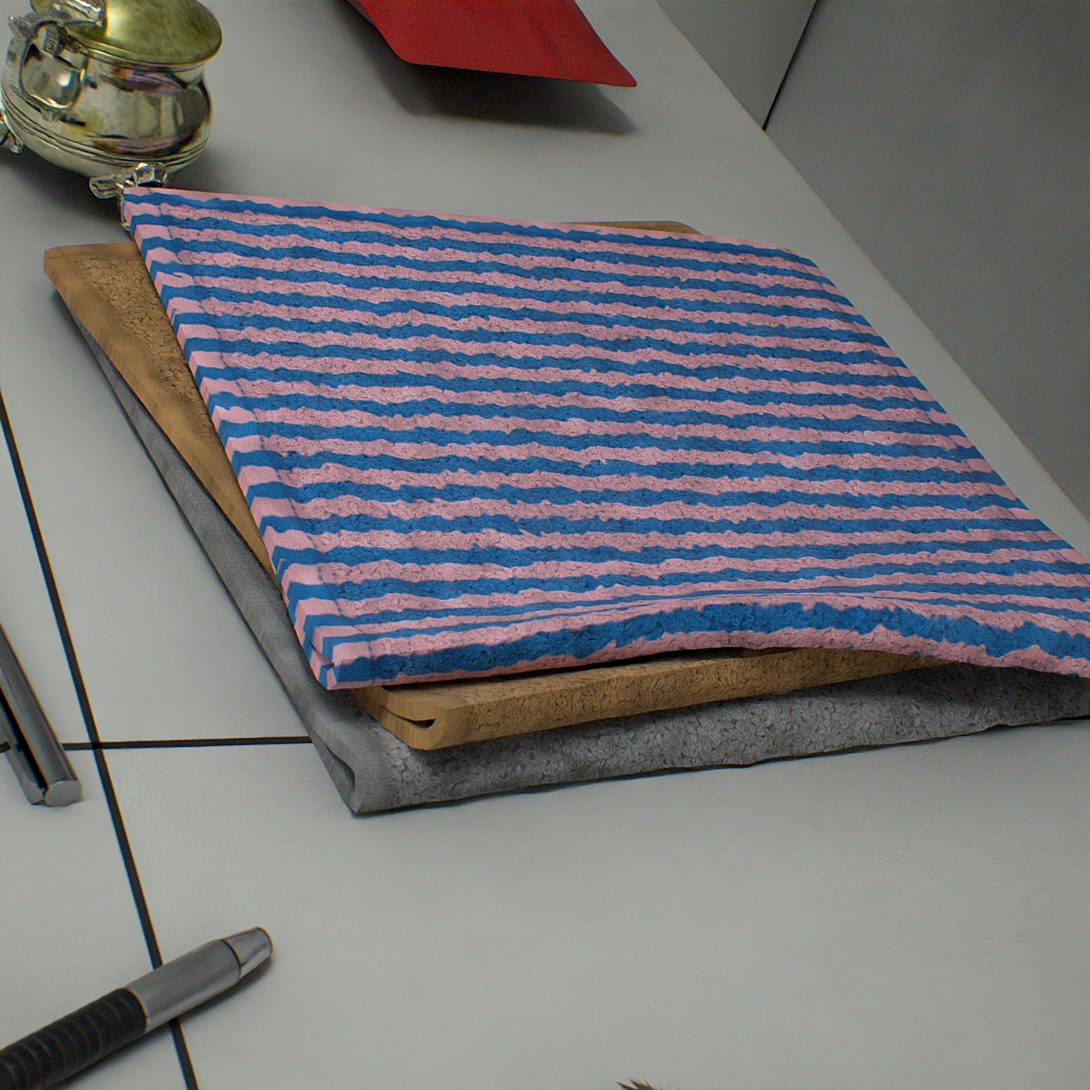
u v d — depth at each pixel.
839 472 0.572
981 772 0.524
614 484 0.530
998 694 0.539
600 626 0.458
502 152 0.721
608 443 0.544
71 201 0.601
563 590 0.484
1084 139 1.002
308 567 0.462
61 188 0.605
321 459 0.496
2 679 0.428
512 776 0.455
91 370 0.537
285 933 0.407
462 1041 0.400
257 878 0.416
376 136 0.699
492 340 0.567
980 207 1.069
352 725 0.447
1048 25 1.026
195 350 0.516
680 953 0.438
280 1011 0.392
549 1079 0.400
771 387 0.598
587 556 0.500
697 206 0.738
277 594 0.476
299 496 0.482
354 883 0.424
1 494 0.486
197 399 0.513
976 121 1.073
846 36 1.176
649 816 0.470
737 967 0.441
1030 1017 0.458
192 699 0.452
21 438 0.505
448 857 0.439
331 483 0.490
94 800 0.419
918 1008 0.449
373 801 0.437
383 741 0.442
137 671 0.453
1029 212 1.036
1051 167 1.022
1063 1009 0.464
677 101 0.809
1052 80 1.023
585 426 0.547
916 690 0.527
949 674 0.538
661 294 0.621
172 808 0.424
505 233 0.620
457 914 0.426
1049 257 1.022
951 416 0.673
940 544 0.554
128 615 0.466
